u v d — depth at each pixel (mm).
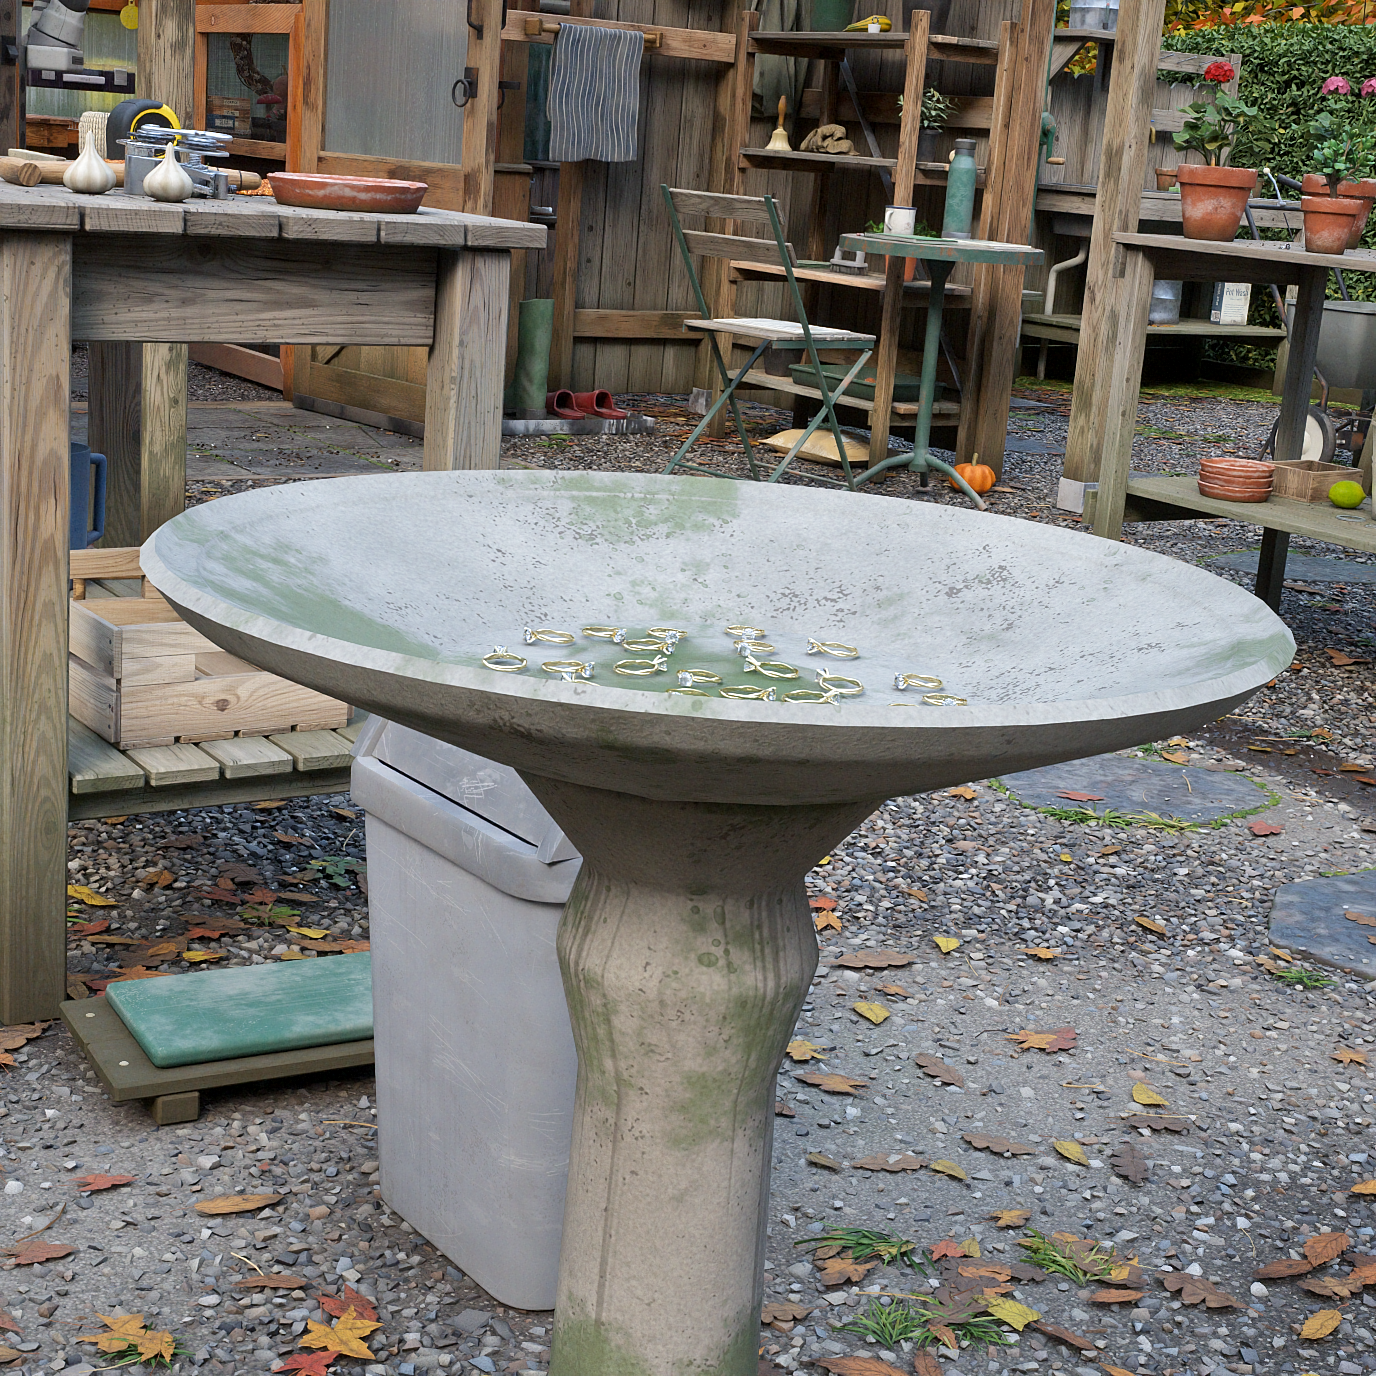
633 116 6940
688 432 6988
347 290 2249
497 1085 1709
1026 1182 2048
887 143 6705
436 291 2313
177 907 2567
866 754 747
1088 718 764
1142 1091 2254
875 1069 2270
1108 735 781
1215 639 950
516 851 1627
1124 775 3428
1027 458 7037
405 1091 1841
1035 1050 2349
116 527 3281
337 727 2420
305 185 2255
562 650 1021
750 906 961
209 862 2738
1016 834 3114
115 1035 2092
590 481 1191
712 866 933
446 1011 1761
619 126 6923
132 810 2253
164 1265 1779
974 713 747
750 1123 1000
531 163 8068
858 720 734
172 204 2126
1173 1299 1857
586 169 7085
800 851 940
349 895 2668
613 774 816
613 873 961
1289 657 885
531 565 1112
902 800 3217
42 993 2212
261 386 7352
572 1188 1024
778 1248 1891
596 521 1160
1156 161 9790
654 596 1115
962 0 6374
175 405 4505
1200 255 4480
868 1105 2179
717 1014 960
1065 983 2541
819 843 943
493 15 5959
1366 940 2761
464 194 6129
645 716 731
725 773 780
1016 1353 1750
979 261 5547
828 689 974
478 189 6081
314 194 2258
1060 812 3197
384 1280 1791
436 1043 1783
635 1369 1013
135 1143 1989
